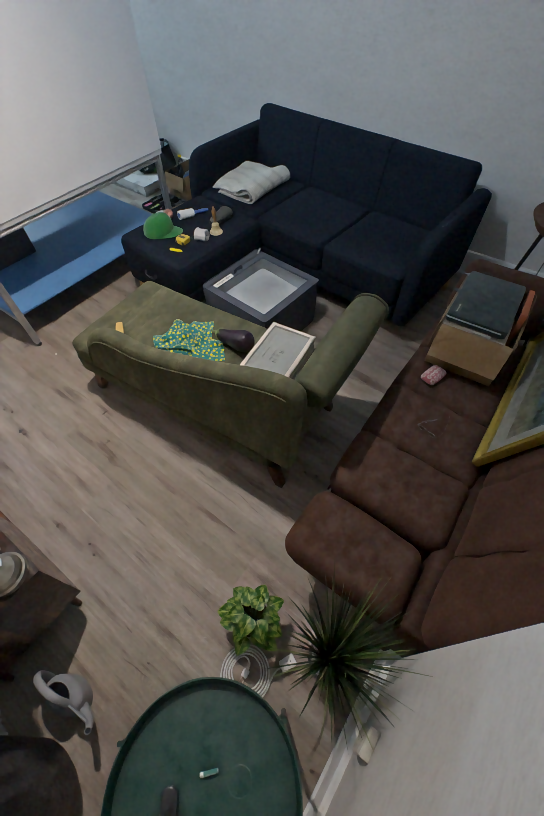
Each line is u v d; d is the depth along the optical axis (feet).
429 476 4.798
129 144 7.700
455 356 5.340
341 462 4.982
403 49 7.420
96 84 6.740
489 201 7.474
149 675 4.828
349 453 5.028
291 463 5.398
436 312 8.666
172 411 6.233
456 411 5.394
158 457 6.627
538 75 6.606
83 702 4.482
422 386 5.610
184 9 9.353
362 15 7.450
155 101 11.630
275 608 4.744
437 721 2.470
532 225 8.062
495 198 8.129
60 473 6.483
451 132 7.827
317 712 4.588
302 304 7.748
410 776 2.416
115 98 7.093
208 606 5.265
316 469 6.441
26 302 7.945
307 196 8.933
